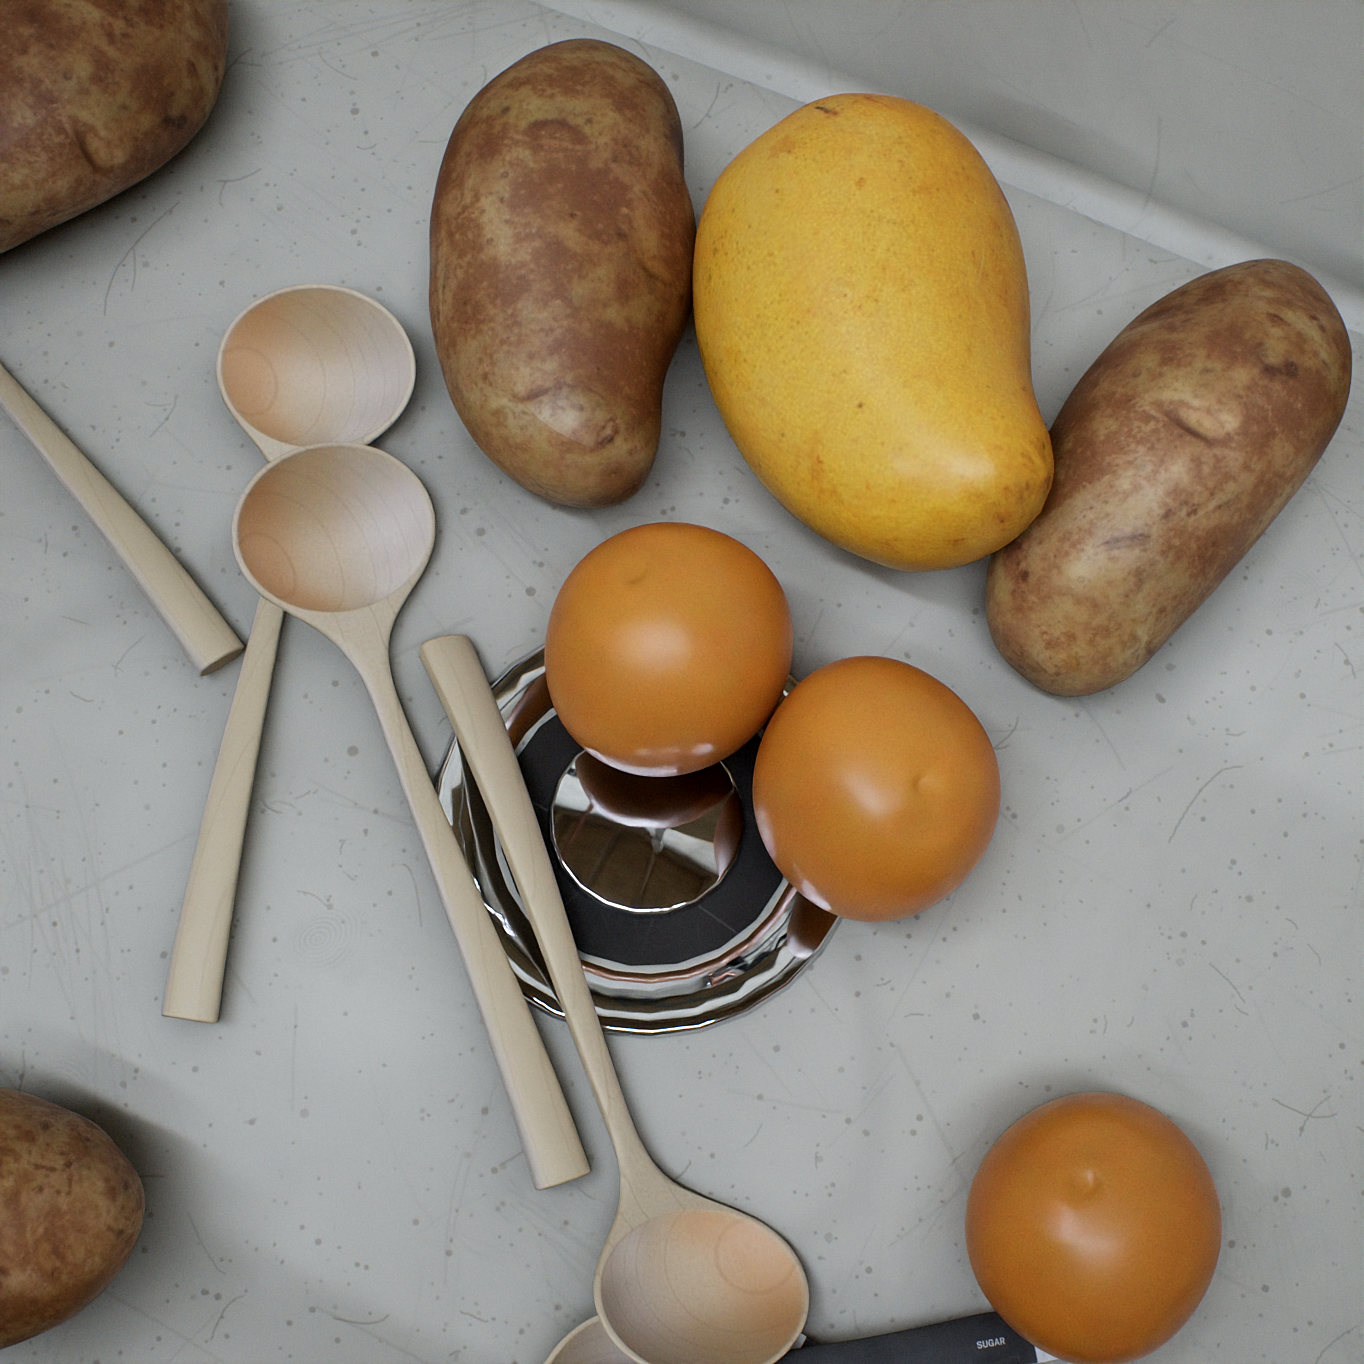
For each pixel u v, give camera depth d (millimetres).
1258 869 417
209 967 400
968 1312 392
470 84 467
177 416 443
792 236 389
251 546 417
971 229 390
